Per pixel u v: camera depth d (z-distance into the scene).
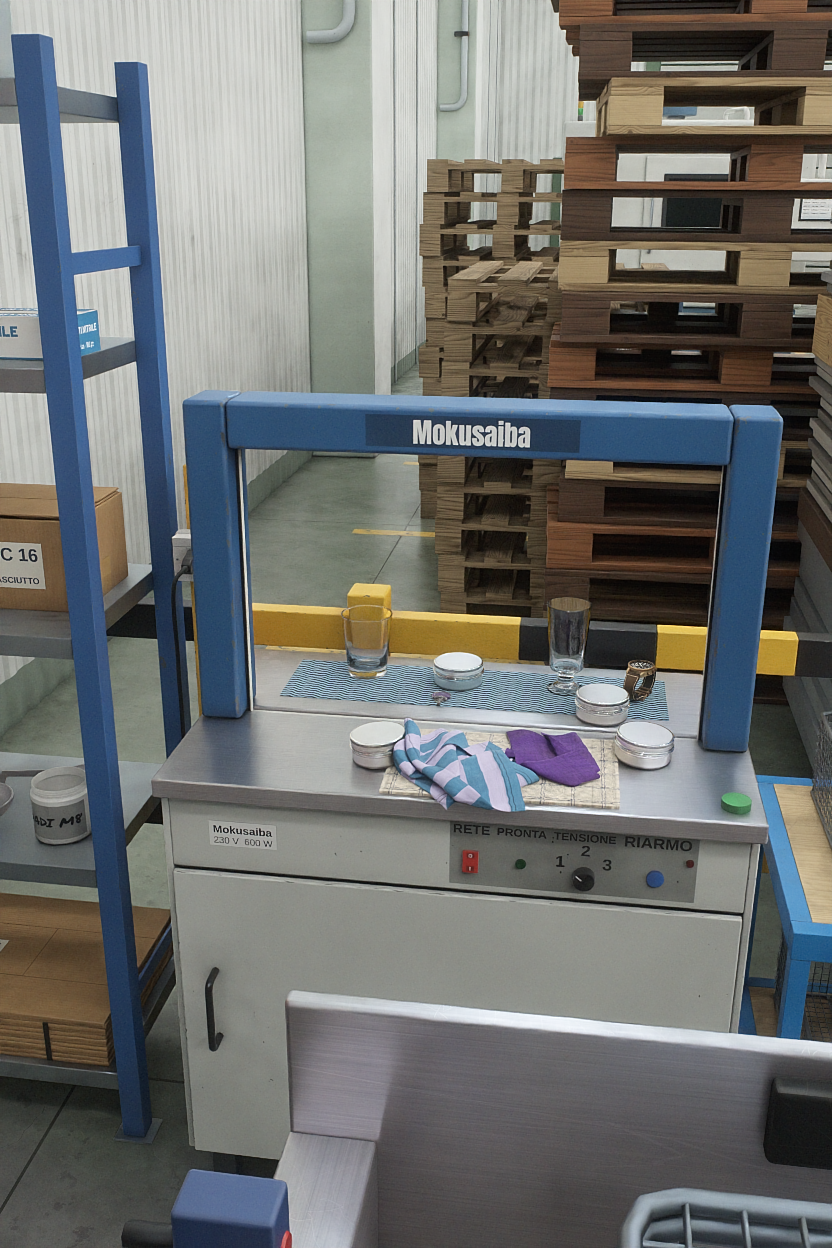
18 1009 2.059
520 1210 0.513
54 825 1.960
